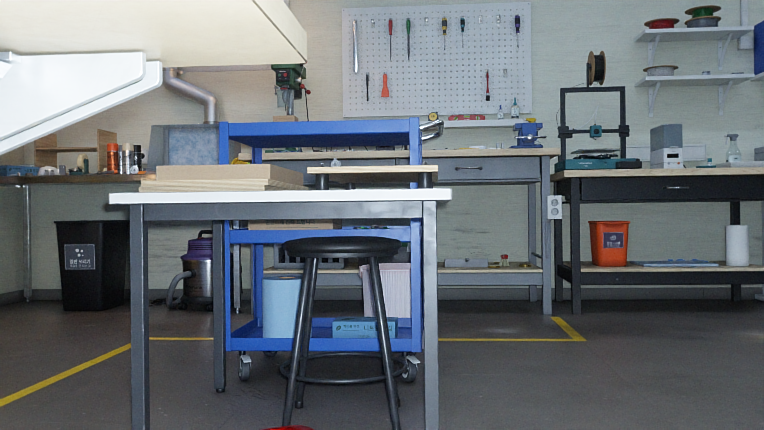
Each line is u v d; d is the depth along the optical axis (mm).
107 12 425
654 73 4168
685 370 2445
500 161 3785
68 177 4006
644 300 4310
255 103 4552
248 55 546
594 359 2640
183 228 4589
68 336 3267
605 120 4373
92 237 4081
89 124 4643
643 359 2631
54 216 4661
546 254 3761
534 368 2502
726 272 3719
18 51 524
